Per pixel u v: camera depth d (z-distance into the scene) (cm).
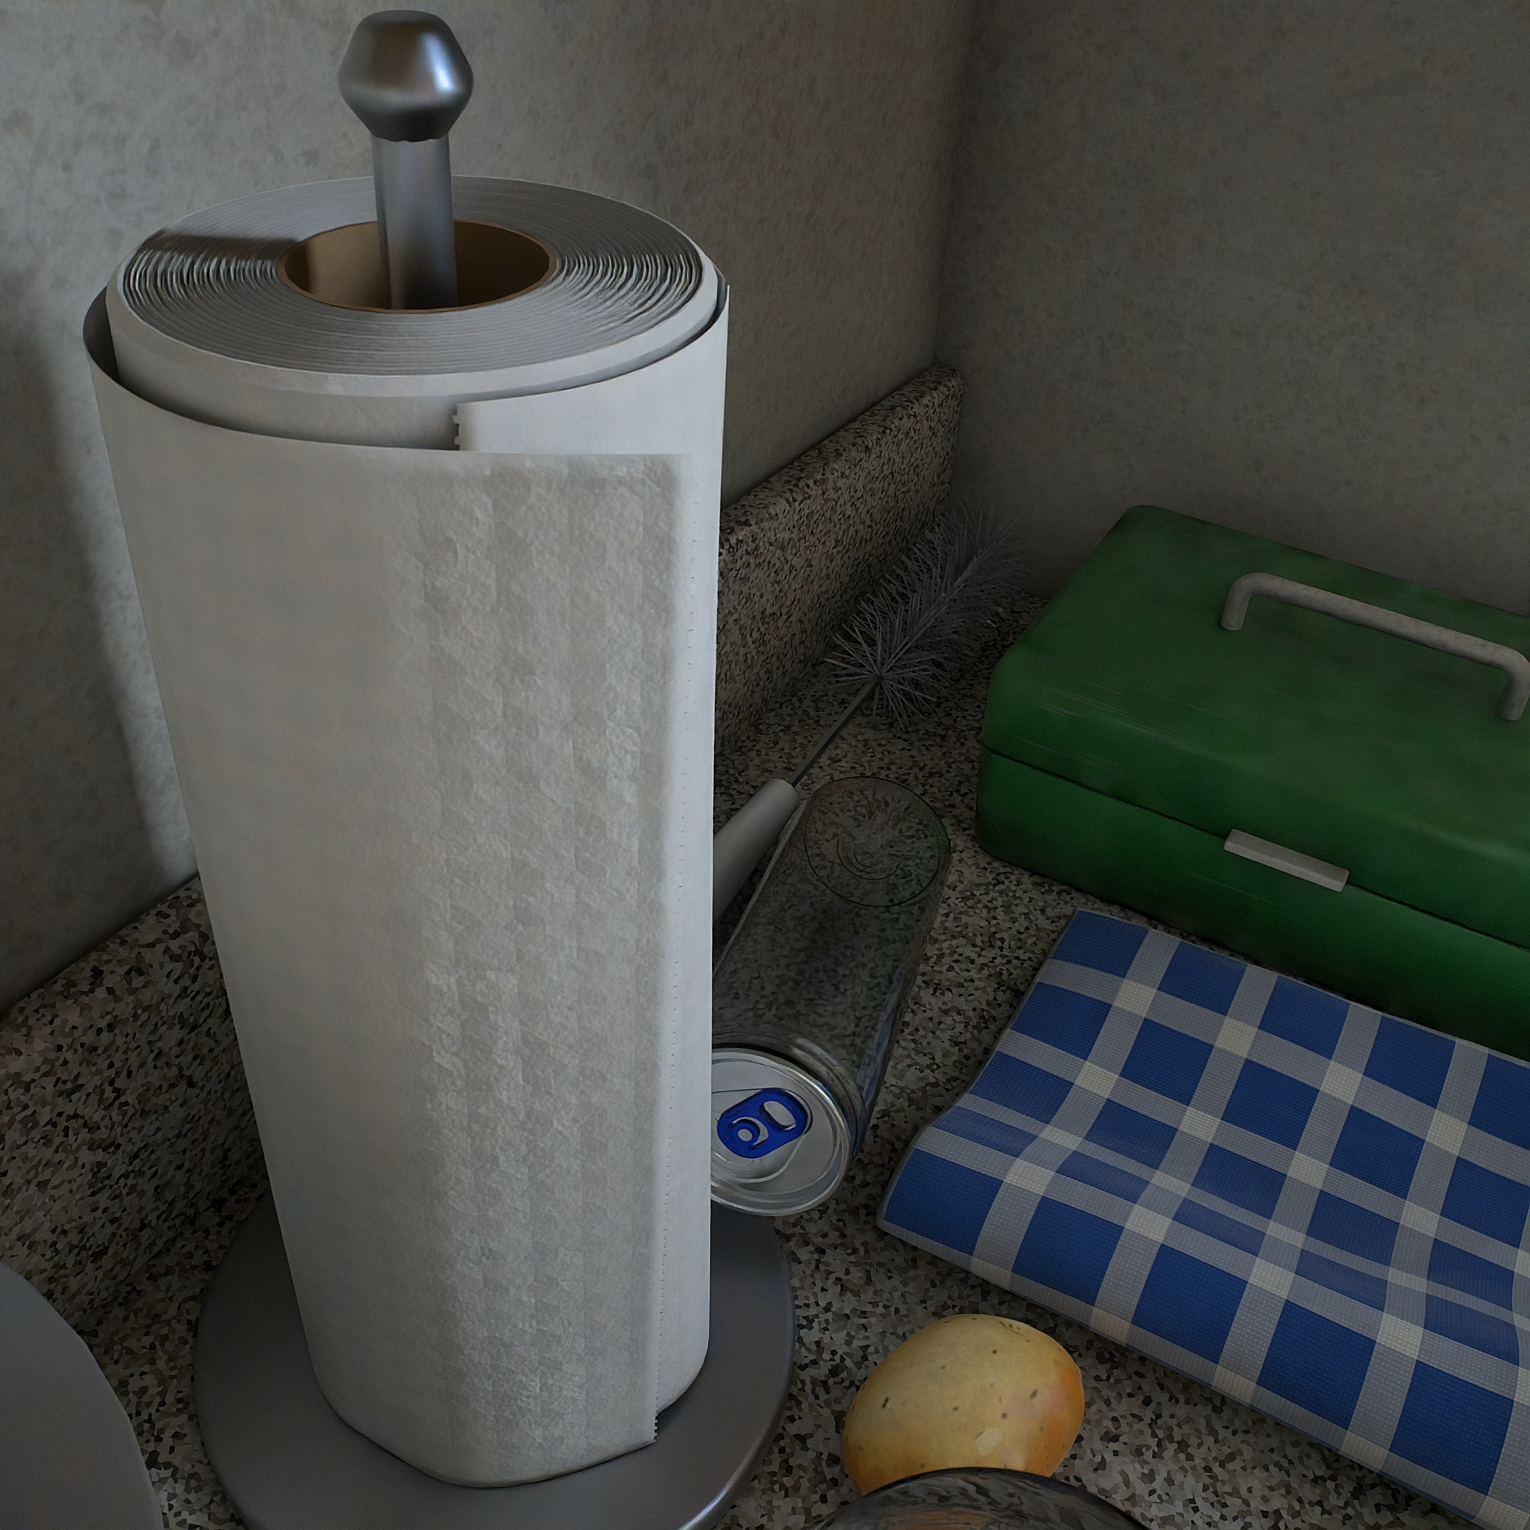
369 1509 36.7
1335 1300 39.3
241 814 26.1
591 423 22.1
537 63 41.8
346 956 27.1
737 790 61.4
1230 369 64.7
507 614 22.8
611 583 22.7
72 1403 20.7
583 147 44.7
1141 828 54.1
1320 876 50.4
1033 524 73.4
